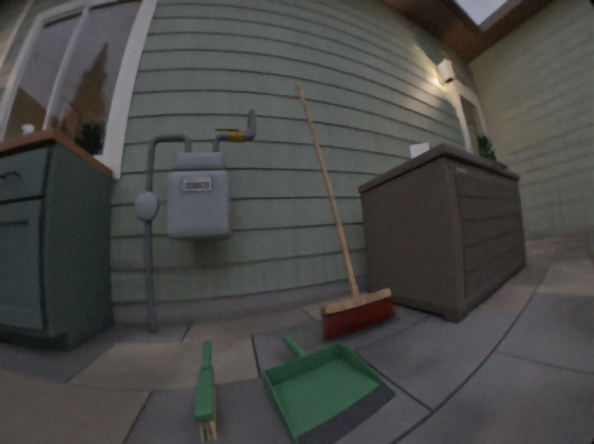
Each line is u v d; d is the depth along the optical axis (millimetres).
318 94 1287
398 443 231
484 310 578
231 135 910
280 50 1237
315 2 1421
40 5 603
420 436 229
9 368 218
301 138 1206
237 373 491
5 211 322
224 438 277
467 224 614
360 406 330
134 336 673
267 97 1171
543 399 157
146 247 750
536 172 1674
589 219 981
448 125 1812
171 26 1009
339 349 528
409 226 788
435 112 1755
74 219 551
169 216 727
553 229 1477
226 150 1060
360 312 704
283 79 1220
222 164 841
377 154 1396
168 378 440
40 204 392
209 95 1058
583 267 475
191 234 749
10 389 165
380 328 679
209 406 287
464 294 580
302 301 1104
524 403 179
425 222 705
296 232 1138
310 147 1224
